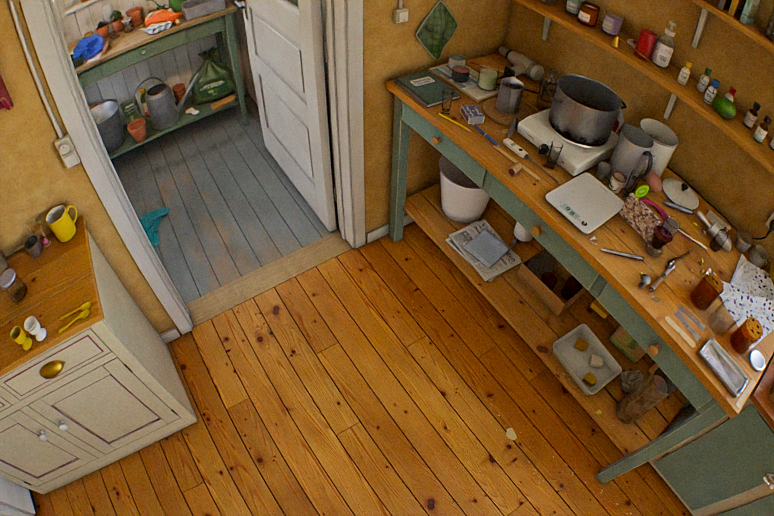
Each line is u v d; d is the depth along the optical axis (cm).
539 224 129.3
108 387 122.1
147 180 256.3
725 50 99.4
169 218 236.6
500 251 194.4
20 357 89.3
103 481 145.0
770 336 95.7
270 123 243.9
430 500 153.2
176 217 237.0
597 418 150.0
